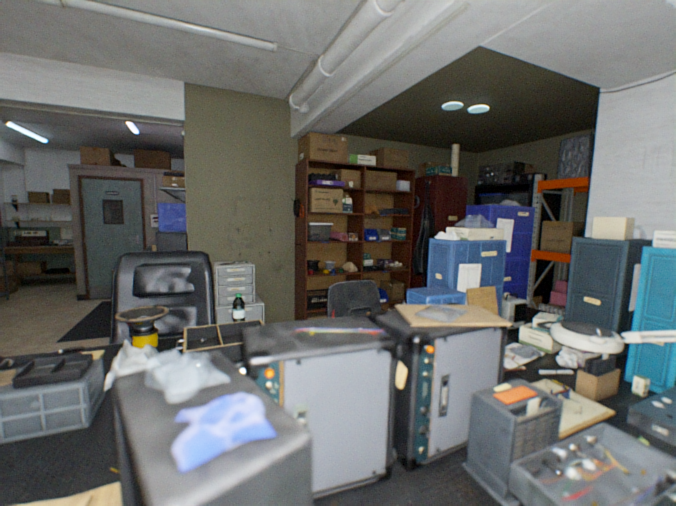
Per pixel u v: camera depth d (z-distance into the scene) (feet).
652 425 2.821
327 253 11.963
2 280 16.710
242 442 1.247
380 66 5.618
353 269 11.200
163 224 11.185
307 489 1.316
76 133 15.752
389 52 5.186
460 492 2.209
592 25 4.230
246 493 1.114
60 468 2.325
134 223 17.111
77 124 14.132
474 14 4.109
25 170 19.365
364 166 10.758
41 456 2.433
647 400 3.103
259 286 11.130
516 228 6.628
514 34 4.511
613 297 4.420
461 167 14.266
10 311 14.385
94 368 2.999
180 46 7.431
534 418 2.105
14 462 2.361
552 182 9.550
